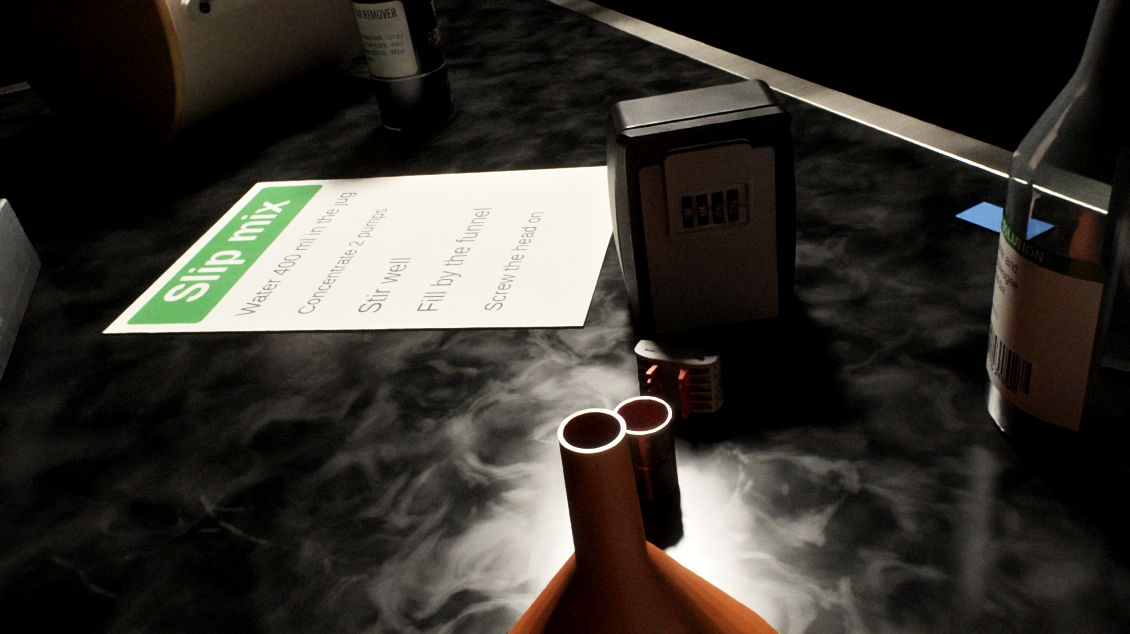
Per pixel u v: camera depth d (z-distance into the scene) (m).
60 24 0.821
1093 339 0.368
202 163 0.836
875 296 0.525
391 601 0.392
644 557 0.282
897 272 0.542
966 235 0.565
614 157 0.480
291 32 0.853
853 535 0.387
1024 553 0.370
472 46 1.018
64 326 0.624
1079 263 0.357
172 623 0.400
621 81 0.866
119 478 0.485
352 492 0.450
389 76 0.805
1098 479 0.396
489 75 0.932
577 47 0.966
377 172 0.769
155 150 0.838
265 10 0.818
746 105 0.471
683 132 0.459
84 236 0.739
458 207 0.691
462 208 0.688
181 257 0.683
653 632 0.280
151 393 0.545
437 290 0.595
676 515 0.409
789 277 0.504
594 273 0.585
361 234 0.675
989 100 2.737
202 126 0.869
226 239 0.698
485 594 0.388
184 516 0.454
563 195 0.683
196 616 0.401
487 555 0.405
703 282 0.503
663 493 0.418
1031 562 0.366
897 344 0.487
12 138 0.956
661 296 0.506
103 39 0.797
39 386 0.568
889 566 0.372
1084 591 0.353
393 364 0.535
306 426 0.498
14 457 0.512
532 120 0.817
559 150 0.756
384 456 0.469
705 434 0.449
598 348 0.520
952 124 2.647
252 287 0.631
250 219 0.721
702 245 0.492
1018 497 0.393
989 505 0.392
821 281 0.545
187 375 0.555
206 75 0.798
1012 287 0.389
